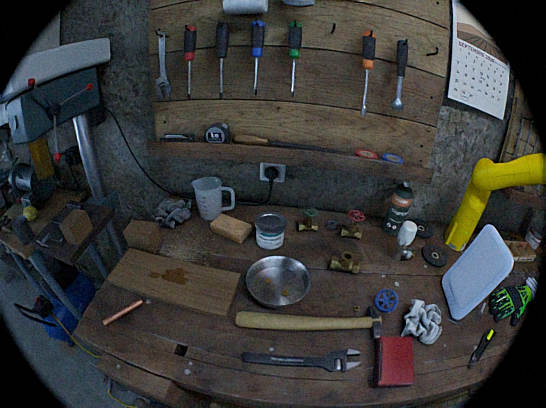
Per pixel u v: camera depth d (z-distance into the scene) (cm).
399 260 67.9
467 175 70.9
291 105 66.0
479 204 58.7
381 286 60.8
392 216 73.9
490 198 72.4
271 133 71.7
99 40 55.5
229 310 55.2
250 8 46.3
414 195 79.8
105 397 88.1
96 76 62.8
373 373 41.2
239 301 58.0
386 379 37.1
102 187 83.3
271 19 52.5
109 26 59.7
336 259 65.1
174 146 68.8
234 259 69.2
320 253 71.5
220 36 52.7
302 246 73.8
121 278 58.4
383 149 68.0
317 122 67.5
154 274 60.6
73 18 55.7
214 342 48.6
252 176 86.3
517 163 42.9
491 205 73.6
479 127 59.6
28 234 69.3
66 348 106.7
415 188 77.6
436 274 62.4
